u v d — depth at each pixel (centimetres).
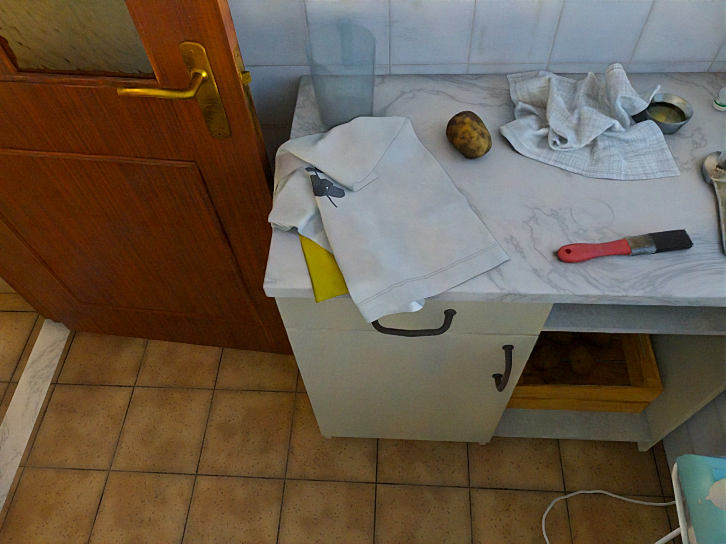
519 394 141.2
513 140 96.2
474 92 105.9
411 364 109.7
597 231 86.4
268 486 152.9
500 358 105.2
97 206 122.2
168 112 95.9
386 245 86.3
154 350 177.9
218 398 167.8
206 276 140.6
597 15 97.9
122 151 106.0
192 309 157.1
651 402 145.8
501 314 91.6
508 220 88.5
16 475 158.2
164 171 109.1
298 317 96.4
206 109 93.4
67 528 149.6
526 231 87.1
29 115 101.5
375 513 147.7
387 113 103.9
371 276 82.3
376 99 106.3
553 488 148.7
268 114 120.7
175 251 132.9
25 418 167.5
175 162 105.9
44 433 164.6
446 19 100.2
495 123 100.9
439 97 105.6
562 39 102.1
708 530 61.8
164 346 178.5
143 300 156.9
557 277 82.2
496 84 106.8
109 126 100.9
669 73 106.0
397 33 103.0
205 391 169.2
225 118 94.6
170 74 89.0
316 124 103.3
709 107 100.3
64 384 173.2
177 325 167.5
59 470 158.3
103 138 103.8
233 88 89.5
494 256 84.5
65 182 116.7
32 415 167.9
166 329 171.0
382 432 145.7
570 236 86.1
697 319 97.4
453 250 85.4
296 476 154.0
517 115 101.4
